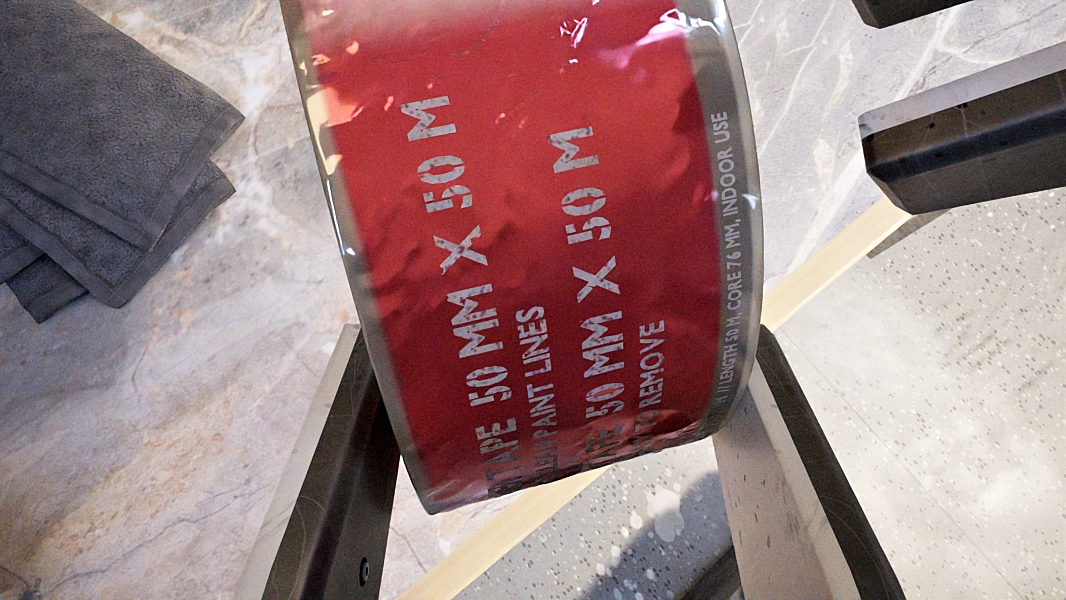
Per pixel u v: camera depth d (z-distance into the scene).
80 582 0.355
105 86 0.376
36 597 0.355
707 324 0.094
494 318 0.085
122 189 0.369
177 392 0.370
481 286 0.083
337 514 0.087
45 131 0.367
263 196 0.388
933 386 1.219
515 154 0.081
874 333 1.241
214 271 0.382
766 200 0.371
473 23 0.080
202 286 0.380
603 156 0.083
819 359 1.238
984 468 1.189
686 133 0.084
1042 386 1.208
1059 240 1.252
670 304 0.090
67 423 0.371
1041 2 0.382
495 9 0.081
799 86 0.381
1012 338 1.226
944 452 1.197
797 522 0.087
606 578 1.192
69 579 0.356
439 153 0.079
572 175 0.082
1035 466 1.185
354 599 0.092
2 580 0.346
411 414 0.088
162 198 0.373
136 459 0.365
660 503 1.209
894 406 1.216
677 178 0.085
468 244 0.081
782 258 0.365
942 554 1.168
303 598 0.076
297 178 0.389
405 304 0.082
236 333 0.374
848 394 1.224
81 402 0.372
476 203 0.081
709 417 0.111
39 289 0.374
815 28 0.387
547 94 0.081
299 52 0.078
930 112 0.082
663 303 0.090
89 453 0.367
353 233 0.078
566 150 0.082
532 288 0.084
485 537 0.349
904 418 1.212
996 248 1.256
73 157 0.364
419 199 0.079
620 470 1.224
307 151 0.391
